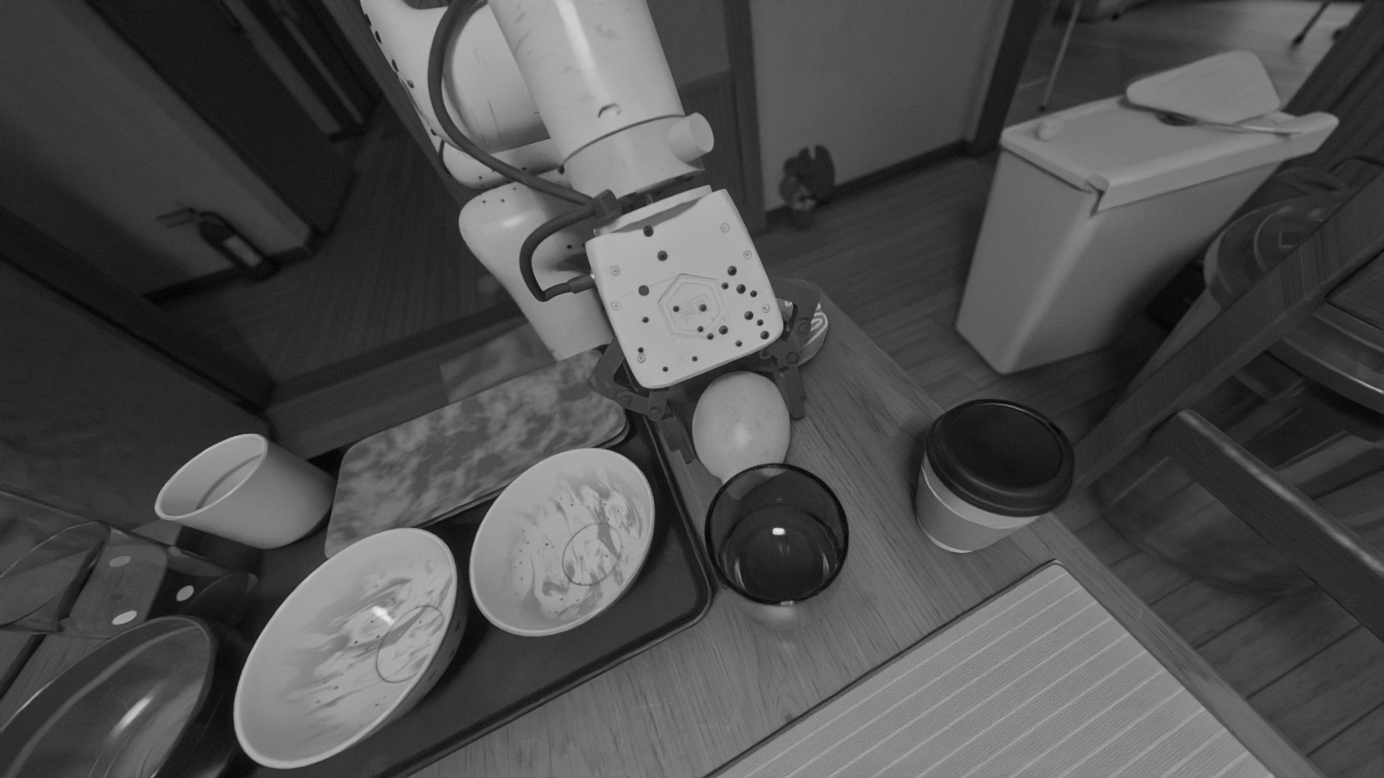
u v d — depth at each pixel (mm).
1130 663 239
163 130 1835
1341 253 278
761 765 233
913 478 324
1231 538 720
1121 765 215
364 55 1044
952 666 248
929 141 1912
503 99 255
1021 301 1019
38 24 1560
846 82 1588
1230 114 801
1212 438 370
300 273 2205
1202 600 817
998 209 996
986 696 238
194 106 1973
